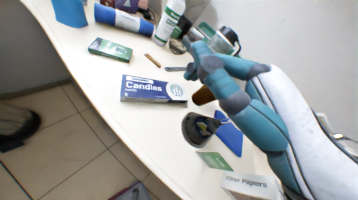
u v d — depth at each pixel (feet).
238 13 1.343
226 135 0.947
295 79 1.326
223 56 0.231
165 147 0.580
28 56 1.372
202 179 0.590
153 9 1.752
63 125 1.998
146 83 0.676
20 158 1.358
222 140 0.886
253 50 1.499
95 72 0.575
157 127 0.623
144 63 0.888
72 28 0.628
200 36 1.446
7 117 1.143
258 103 0.169
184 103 0.902
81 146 2.012
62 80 2.278
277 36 1.215
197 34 1.418
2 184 1.191
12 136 1.276
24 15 1.038
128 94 0.553
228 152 0.879
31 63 1.479
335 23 0.825
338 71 0.963
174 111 0.780
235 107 0.180
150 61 0.956
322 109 1.239
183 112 0.831
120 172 2.172
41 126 1.731
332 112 1.168
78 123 2.206
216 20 1.573
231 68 0.217
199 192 0.530
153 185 2.386
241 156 0.962
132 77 0.635
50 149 1.650
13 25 1.046
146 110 0.644
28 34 1.181
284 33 1.145
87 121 2.347
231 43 1.177
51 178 1.448
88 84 0.515
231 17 1.426
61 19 0.568
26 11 1.025
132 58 0.834
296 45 1.127
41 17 0.514
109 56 0.679
